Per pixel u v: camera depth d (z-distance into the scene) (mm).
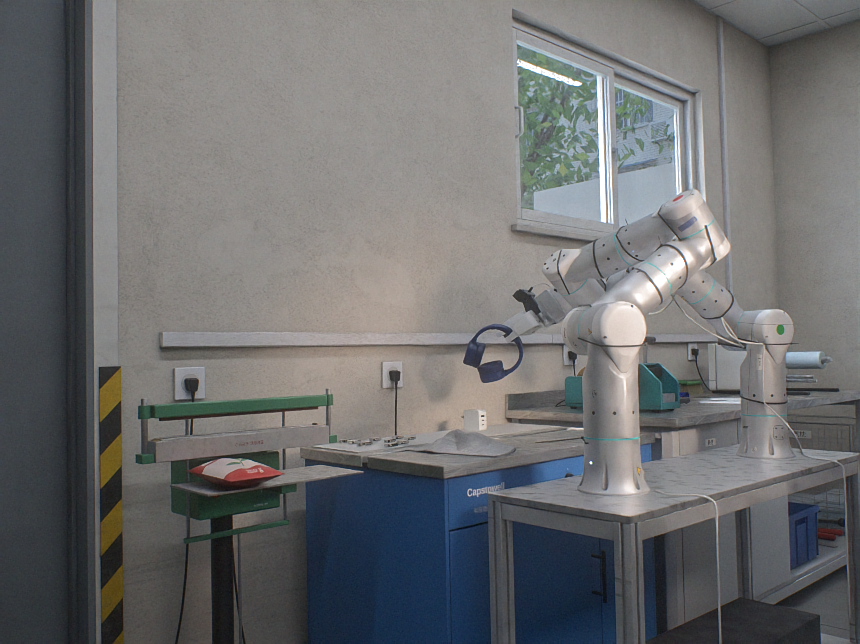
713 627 2119
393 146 2576
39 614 1866
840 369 4324
